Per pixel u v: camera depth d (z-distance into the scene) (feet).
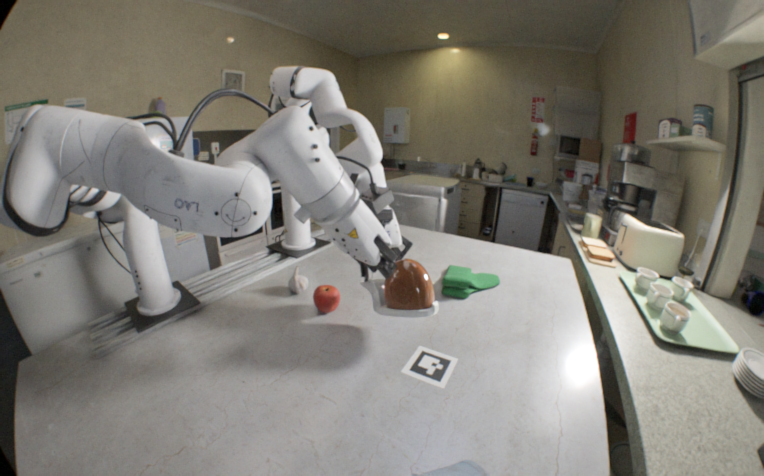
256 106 9.280
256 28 7.990
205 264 6.770
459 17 8.407
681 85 2.630
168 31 5.210
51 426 0.486
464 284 2.257
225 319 1.795
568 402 1.172
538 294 2.358
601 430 0.945
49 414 0.533
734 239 1.635
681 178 2.680
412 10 8.208
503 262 3.078
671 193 2.837
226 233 0.779
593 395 1.180
